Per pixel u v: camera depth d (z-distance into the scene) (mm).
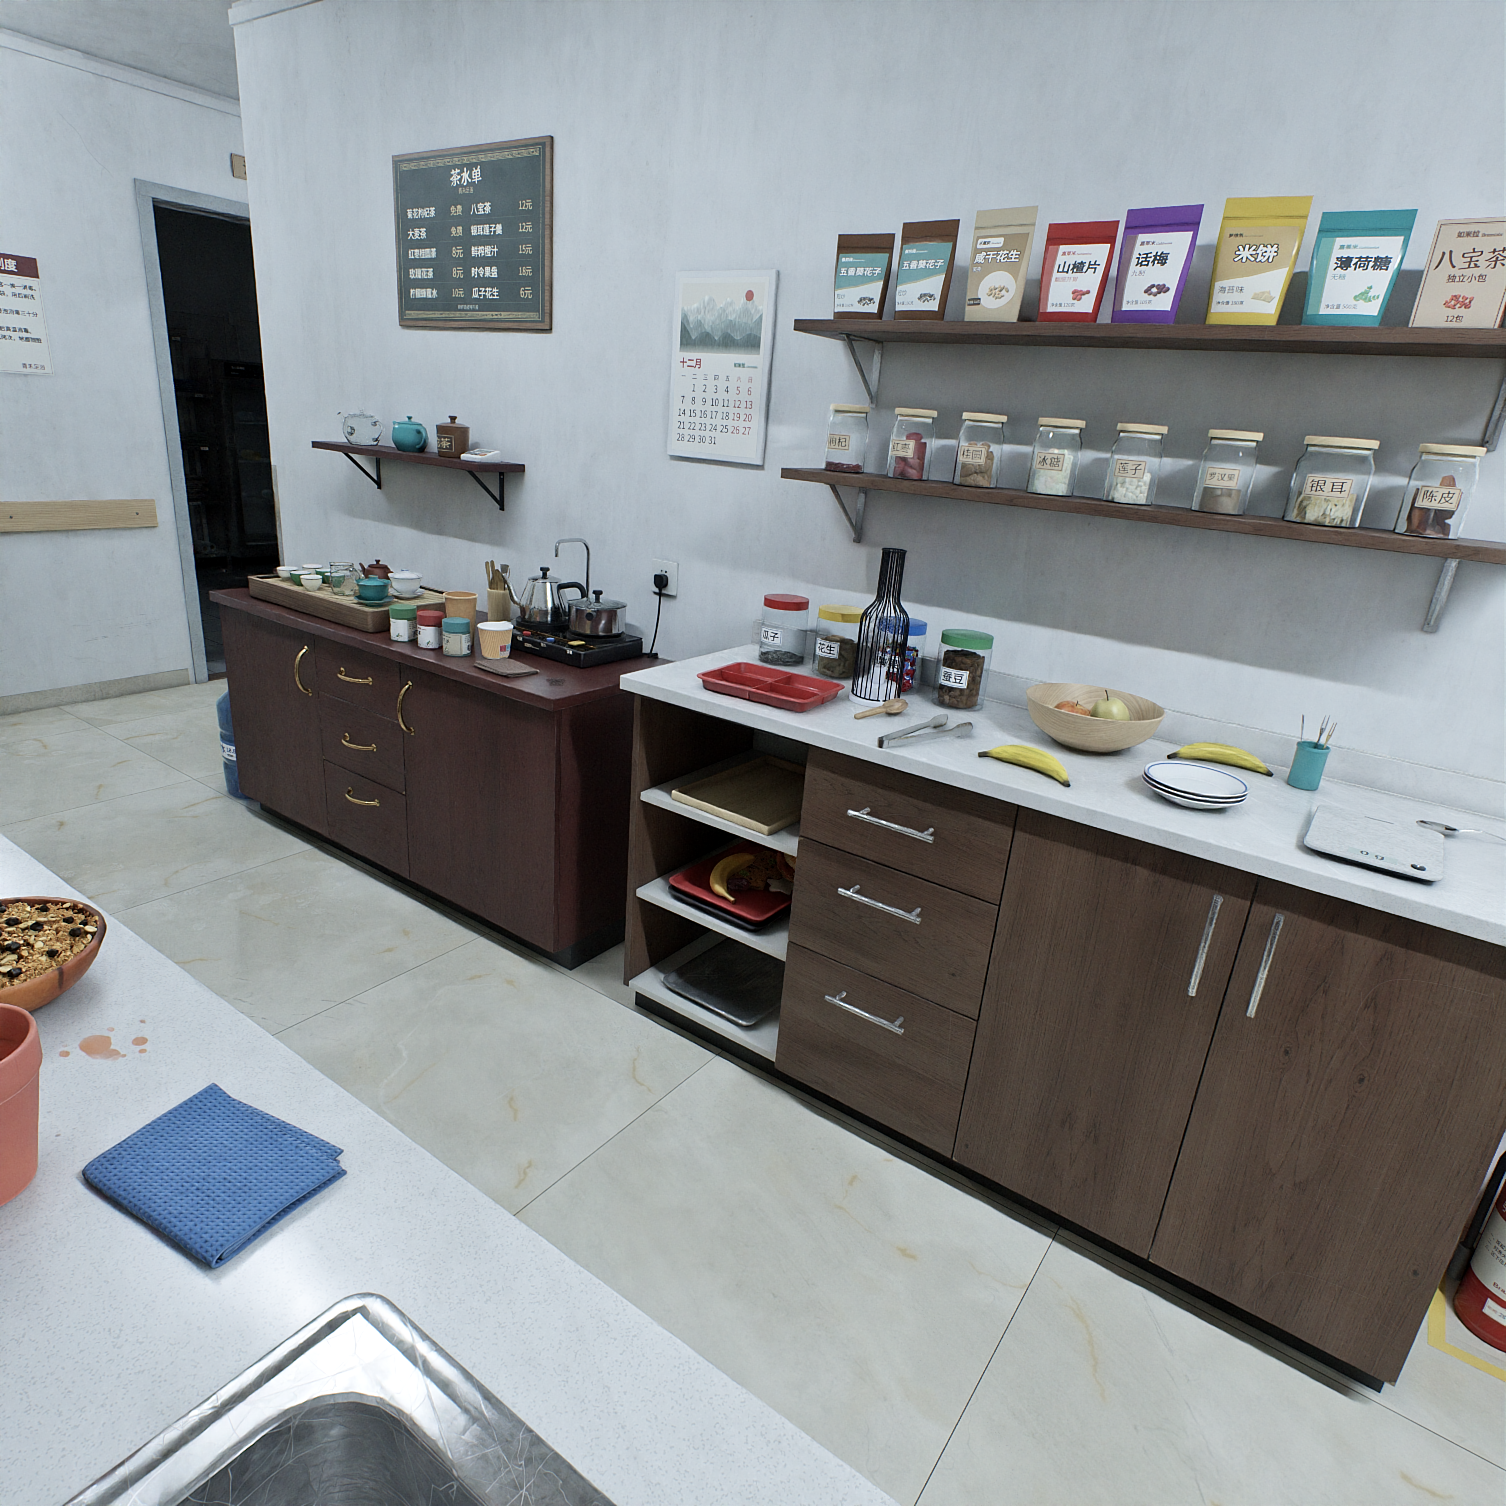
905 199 1931
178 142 3924
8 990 738
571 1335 557
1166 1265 1621
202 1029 792
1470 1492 1389
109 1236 596
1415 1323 1408
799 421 2188
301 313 3170
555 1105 2006
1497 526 1512
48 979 758
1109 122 1692
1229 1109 1495
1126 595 1862
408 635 2540
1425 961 1292
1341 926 1342
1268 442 1665
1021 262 1728
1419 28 1430
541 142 2411
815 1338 1541
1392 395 1550
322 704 2765
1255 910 1404
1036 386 1868
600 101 2298
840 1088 1954
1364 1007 1349
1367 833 1429
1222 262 1562
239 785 3185
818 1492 486
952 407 1974
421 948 2532
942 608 2091
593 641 2478
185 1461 474
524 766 2300
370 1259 595
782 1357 1506
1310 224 1560
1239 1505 1346
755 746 2472
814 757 1799
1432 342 1359
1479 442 1501
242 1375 516
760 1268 1660
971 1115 1782
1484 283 1360
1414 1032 1320
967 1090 1774
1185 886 1454
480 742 2378
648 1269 1641
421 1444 495
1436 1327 1652
